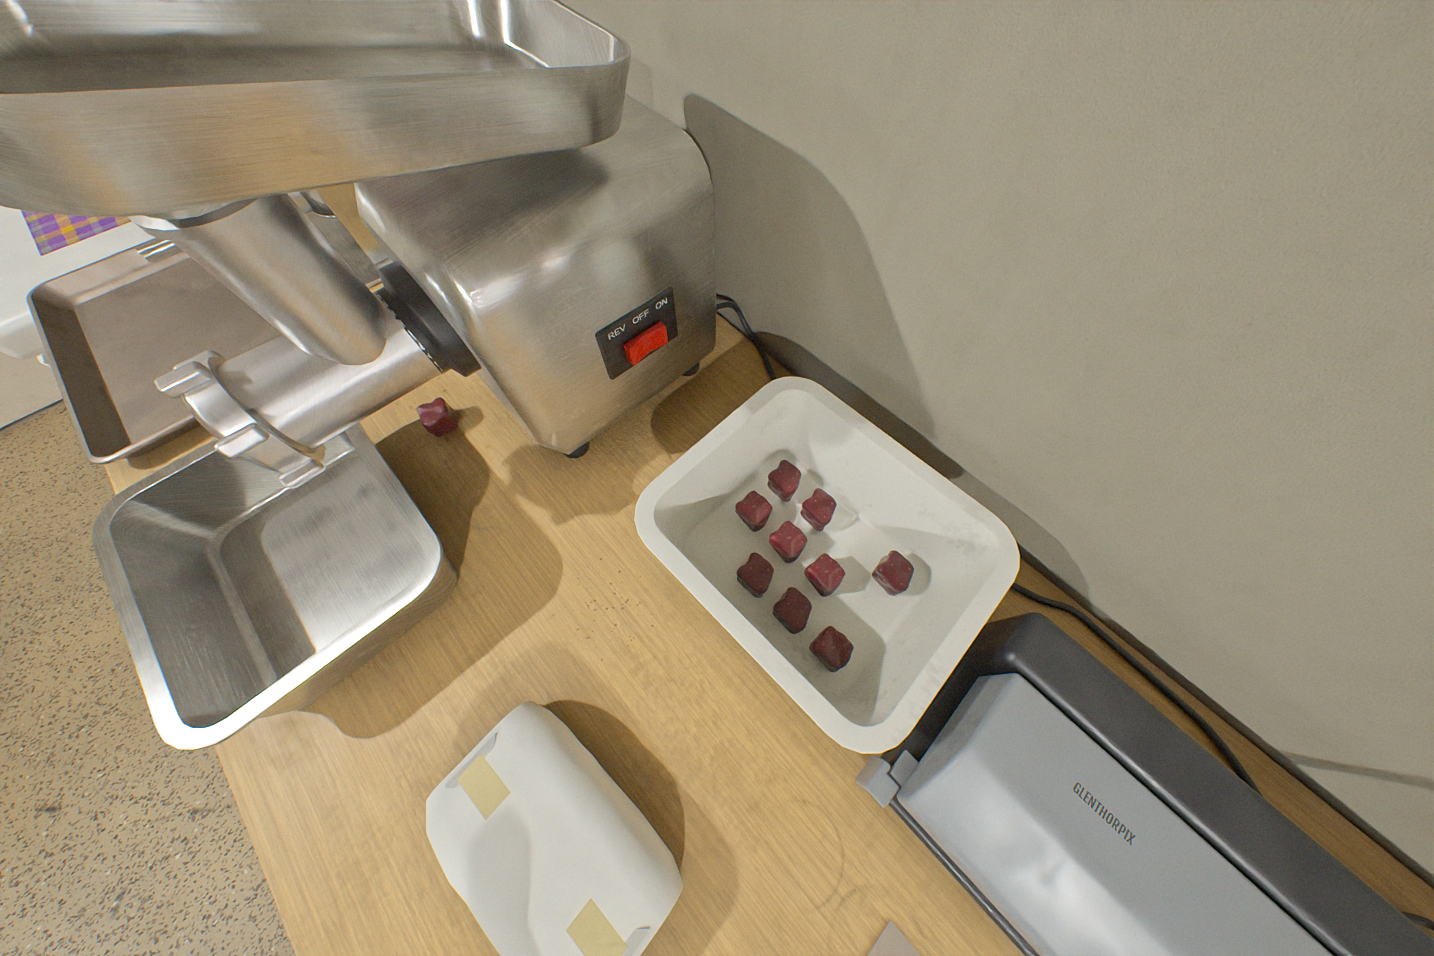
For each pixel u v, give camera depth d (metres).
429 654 0.403
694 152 0.336
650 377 0.459
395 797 0.356
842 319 0.445
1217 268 0.228
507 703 0.387
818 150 0.351
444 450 0.495
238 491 0.439
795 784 0.364
